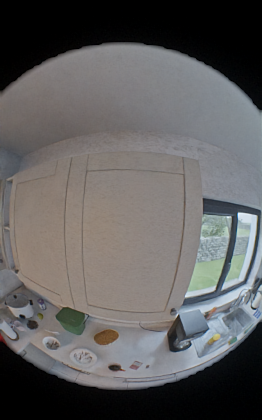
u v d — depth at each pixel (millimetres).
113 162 374
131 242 377
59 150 764
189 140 636
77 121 555
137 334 589
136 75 197
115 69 159
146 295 371
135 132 687
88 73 166
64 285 408
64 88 230
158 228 365
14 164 754
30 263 443
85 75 176
